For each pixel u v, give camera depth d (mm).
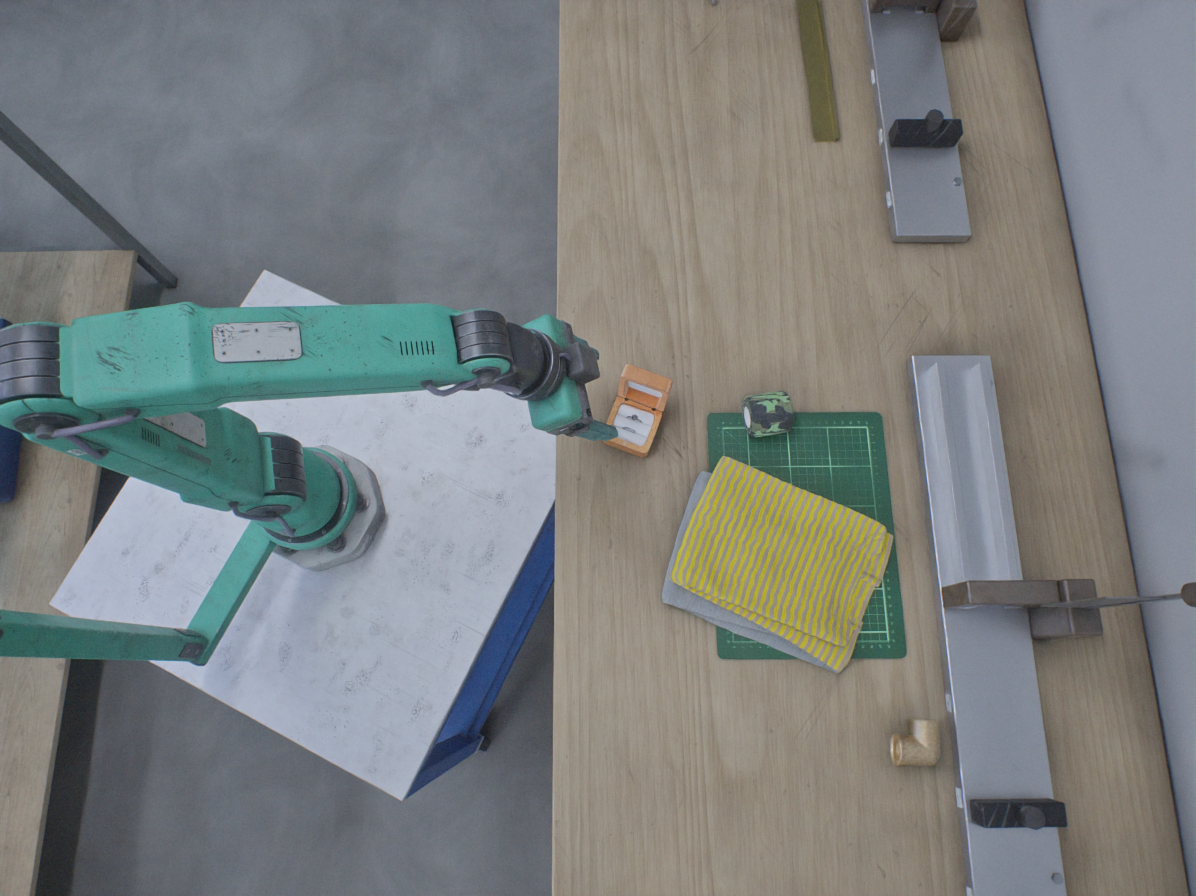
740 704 904
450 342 680
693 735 895
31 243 2102
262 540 1045
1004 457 956
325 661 1088
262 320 626
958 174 1063
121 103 2219
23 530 1686
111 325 597
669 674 914
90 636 775
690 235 1067
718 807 875
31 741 1569
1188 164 849
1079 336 1019
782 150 1101
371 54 2249
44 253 1867
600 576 945
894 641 917
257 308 628
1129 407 951
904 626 924
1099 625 824
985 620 905
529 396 758
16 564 1666
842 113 1116
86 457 664
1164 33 881
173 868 1684
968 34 1150
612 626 929
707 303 1039
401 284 2050
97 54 2267
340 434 1176
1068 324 1024
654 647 922
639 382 925
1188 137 848
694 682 911
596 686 912
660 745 893
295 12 2295
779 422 944
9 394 563
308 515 977
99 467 1730
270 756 1744
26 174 2161
